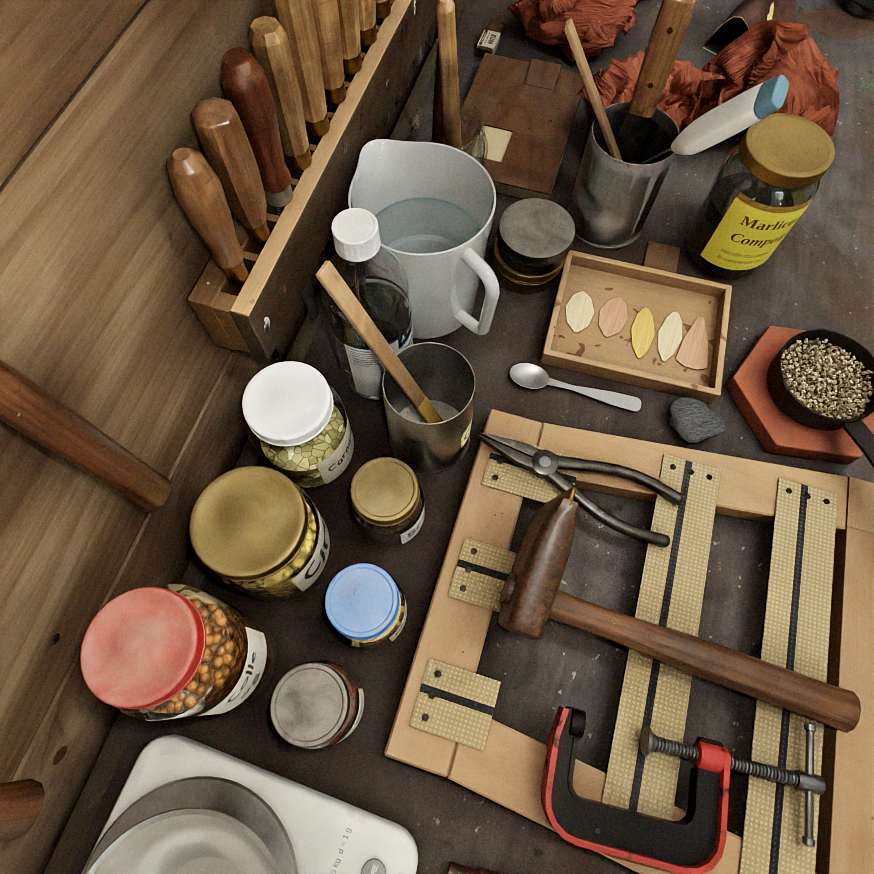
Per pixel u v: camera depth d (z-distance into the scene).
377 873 0.415
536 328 0.616
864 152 0.715
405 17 0.549
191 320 0.440
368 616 0.434
